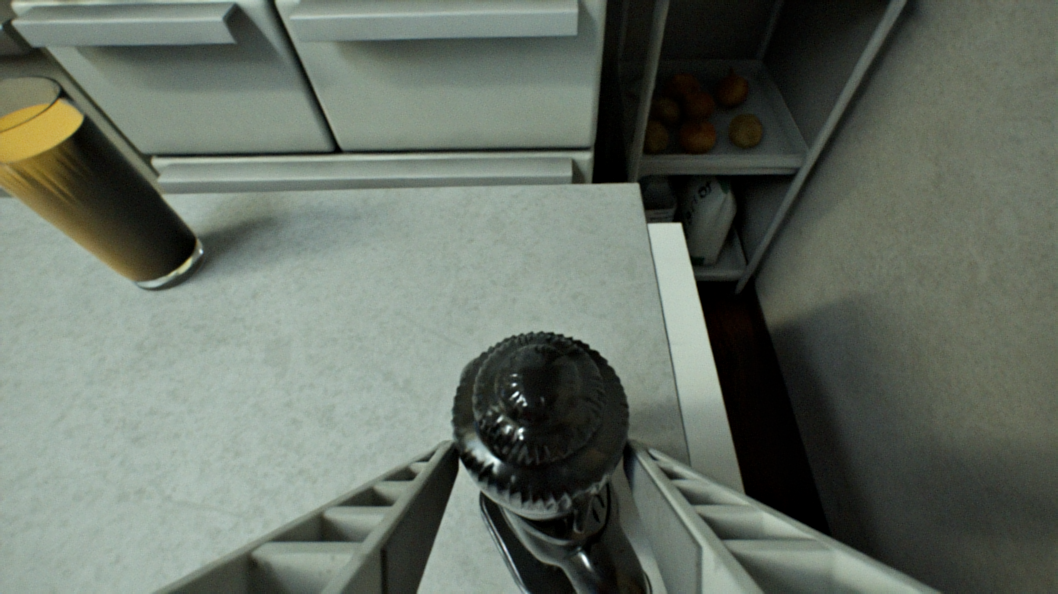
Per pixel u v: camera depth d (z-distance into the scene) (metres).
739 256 1.248
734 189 1.389
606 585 0.146
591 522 0.150
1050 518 0.505
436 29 0.437
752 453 1.055
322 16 0.429
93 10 0.446
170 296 0.374
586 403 0.110
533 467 0.112
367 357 0.338
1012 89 0.544
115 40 0.449
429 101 0.537
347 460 0.295
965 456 0.607
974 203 0.593
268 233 0.412
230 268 0.389
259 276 0.384
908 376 0.704
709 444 0.299
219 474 0.292
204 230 0.416
